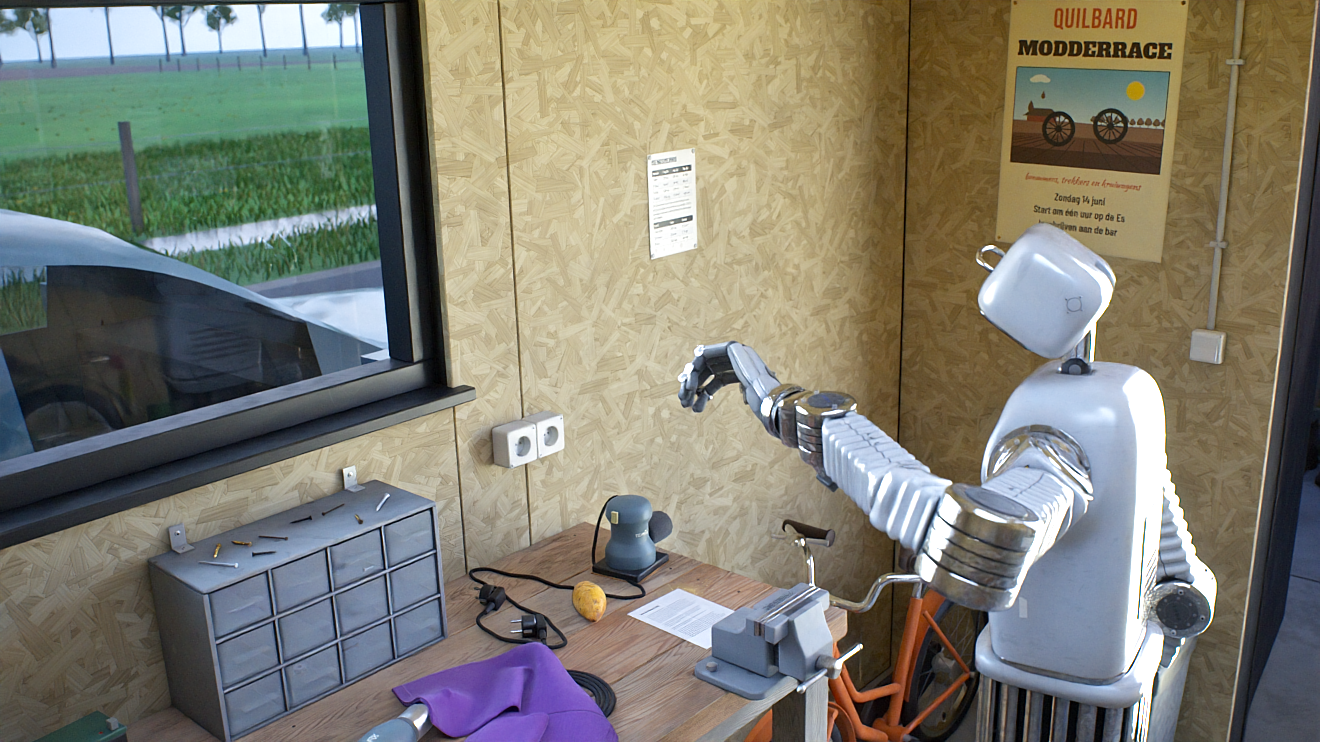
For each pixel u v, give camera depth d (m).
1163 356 2.766
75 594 1.602
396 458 1.989
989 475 1.401
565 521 2.332
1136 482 1.372
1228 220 2.599
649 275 2.402
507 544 2.221
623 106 2.264
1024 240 1.390
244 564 1.640
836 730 2.613
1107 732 1.461
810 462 1.301
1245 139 2.537
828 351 2.963
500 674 1.778
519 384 2.177
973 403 3.132
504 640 1.898
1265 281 2.576
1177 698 2.797
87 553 1.606
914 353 3.218
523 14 2.039
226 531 1.754
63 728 1.522
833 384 3.007
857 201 2.952
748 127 2.569
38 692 1.582
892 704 2.848
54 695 1.600
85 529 1.598
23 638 1.555
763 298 2.715
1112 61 2.687
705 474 2.657
